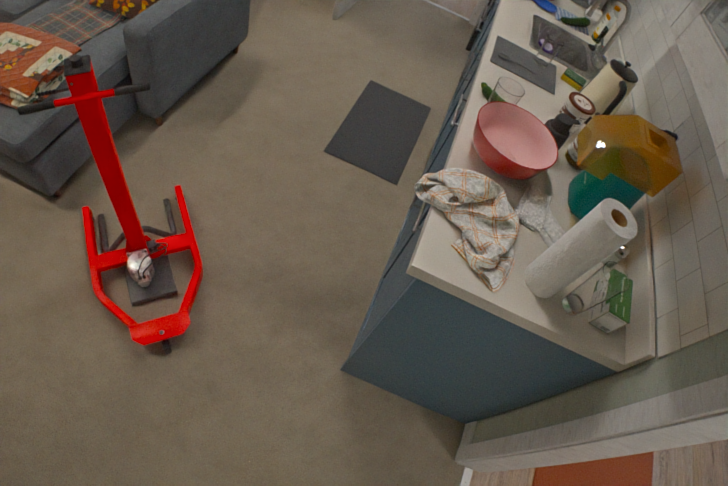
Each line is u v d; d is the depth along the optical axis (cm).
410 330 117.1
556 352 98.4
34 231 163.6
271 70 250.8
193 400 147.9
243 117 225.2
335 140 231.0
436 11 343.0
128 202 132.1
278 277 182.2
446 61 302.4
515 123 118.6
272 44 264.9
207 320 164.9
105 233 168.9
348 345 174.0
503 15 171.3
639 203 114.2
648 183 98.6
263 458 143.4
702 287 80.0
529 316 92.6
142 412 140.7
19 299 147.8
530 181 116.4
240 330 166.2
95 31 172.5
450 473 155.4
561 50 186.3
